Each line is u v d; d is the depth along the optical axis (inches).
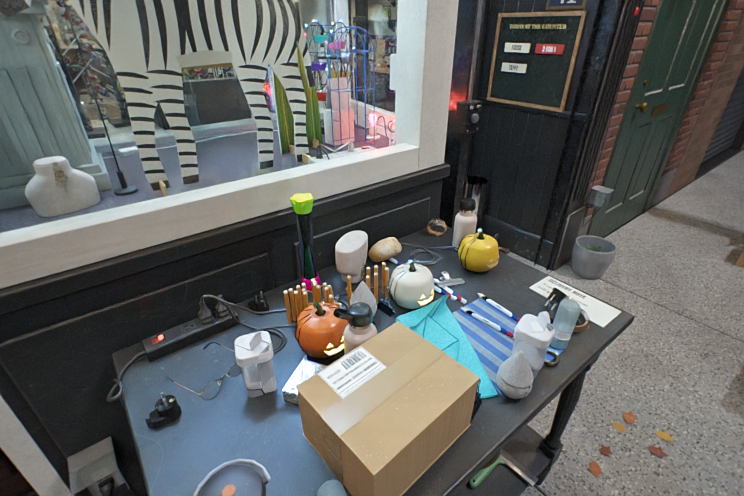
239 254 40.81
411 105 49.81
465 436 28.10
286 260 44.93
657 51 90.36
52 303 31.92
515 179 104.25
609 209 114.34
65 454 37.27
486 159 109.52
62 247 30.80
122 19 35.75
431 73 47.35
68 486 39.28
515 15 89.86
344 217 47.84
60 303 32.28
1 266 28.92
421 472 25.63
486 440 27.84
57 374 33.91
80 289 32.10
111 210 33.80
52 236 30.11
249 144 60.25
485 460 26.79
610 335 37.16
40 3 34.81
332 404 24.50
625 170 108.71
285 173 42.09
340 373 26.65
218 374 33.12
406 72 48.69
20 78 36.66
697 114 129.79
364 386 25.68
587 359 34.55
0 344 30.52
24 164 39.34
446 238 53.96
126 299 35.46
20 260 29.48
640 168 116.11
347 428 23.03
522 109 95.95
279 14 43.40
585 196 98.16
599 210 106.93
